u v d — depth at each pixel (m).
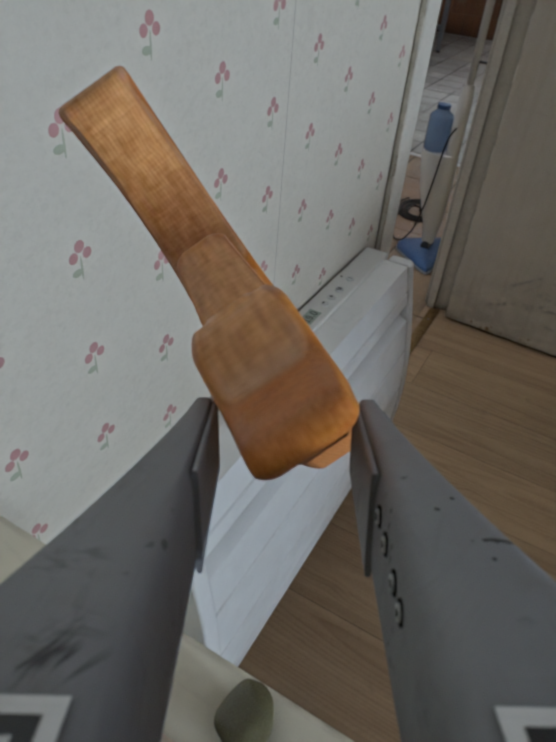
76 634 0.063
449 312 2.011
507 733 0.052
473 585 0.070
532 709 0.054
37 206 0.379
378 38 0.744
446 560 0.075
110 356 0.502
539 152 1.624
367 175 0.888
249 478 0.643
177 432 0.109
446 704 0.058
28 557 0.389
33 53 0.338
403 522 0.084
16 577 0.072
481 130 1.707
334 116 0.714
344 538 1.314
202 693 0.331
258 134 0.579
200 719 0.321
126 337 0.512
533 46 1.511
